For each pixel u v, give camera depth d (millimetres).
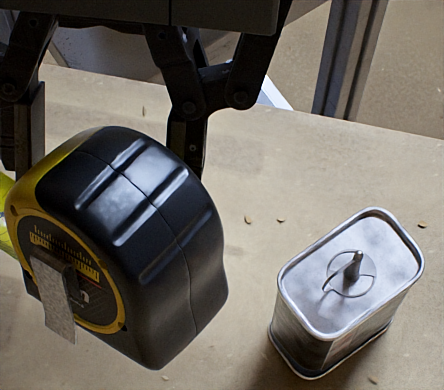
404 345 656
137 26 378
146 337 390
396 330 659
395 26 1697
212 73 395
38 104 410
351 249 566
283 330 610
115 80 714
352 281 560
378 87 1663
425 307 664
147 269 373
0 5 306
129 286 371
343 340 578
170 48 374
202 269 395
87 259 377
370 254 566
